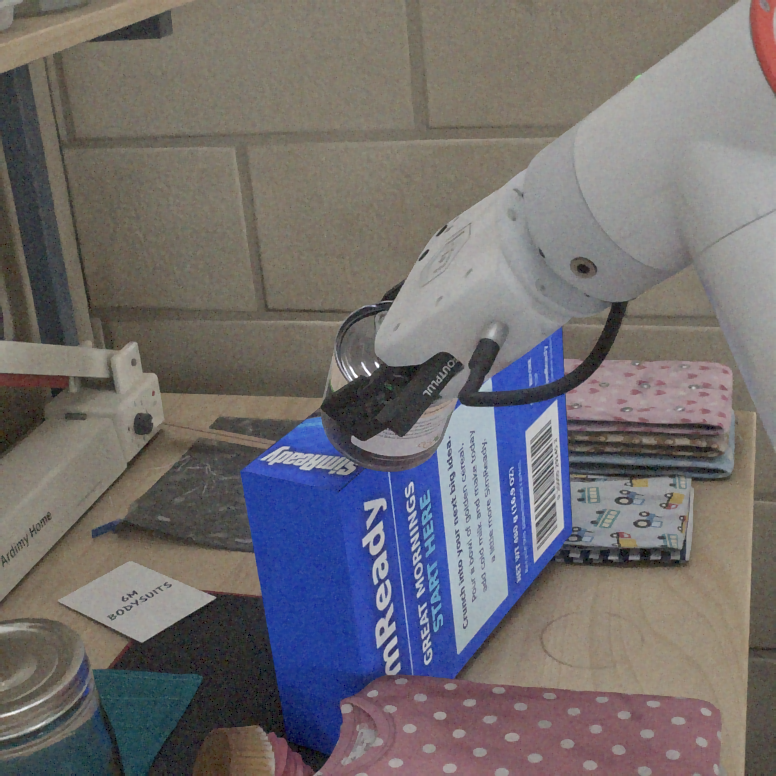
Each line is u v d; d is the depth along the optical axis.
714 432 1.185
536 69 1.354
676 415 1.190
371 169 1.442
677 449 1.204
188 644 1.027
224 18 1.417
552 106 1.365
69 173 1.540
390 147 1.426
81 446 1.252
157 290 1.572
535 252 0.611
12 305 1.443
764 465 1.461
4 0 1.064
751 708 1.591
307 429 0.853
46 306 1.412
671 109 0.520
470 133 1.400
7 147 1.348
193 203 1.514
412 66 1.387
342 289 1.508
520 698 0.796
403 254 1.472
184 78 1.456
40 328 1.425
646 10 1.304
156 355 1.609
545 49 1.344
